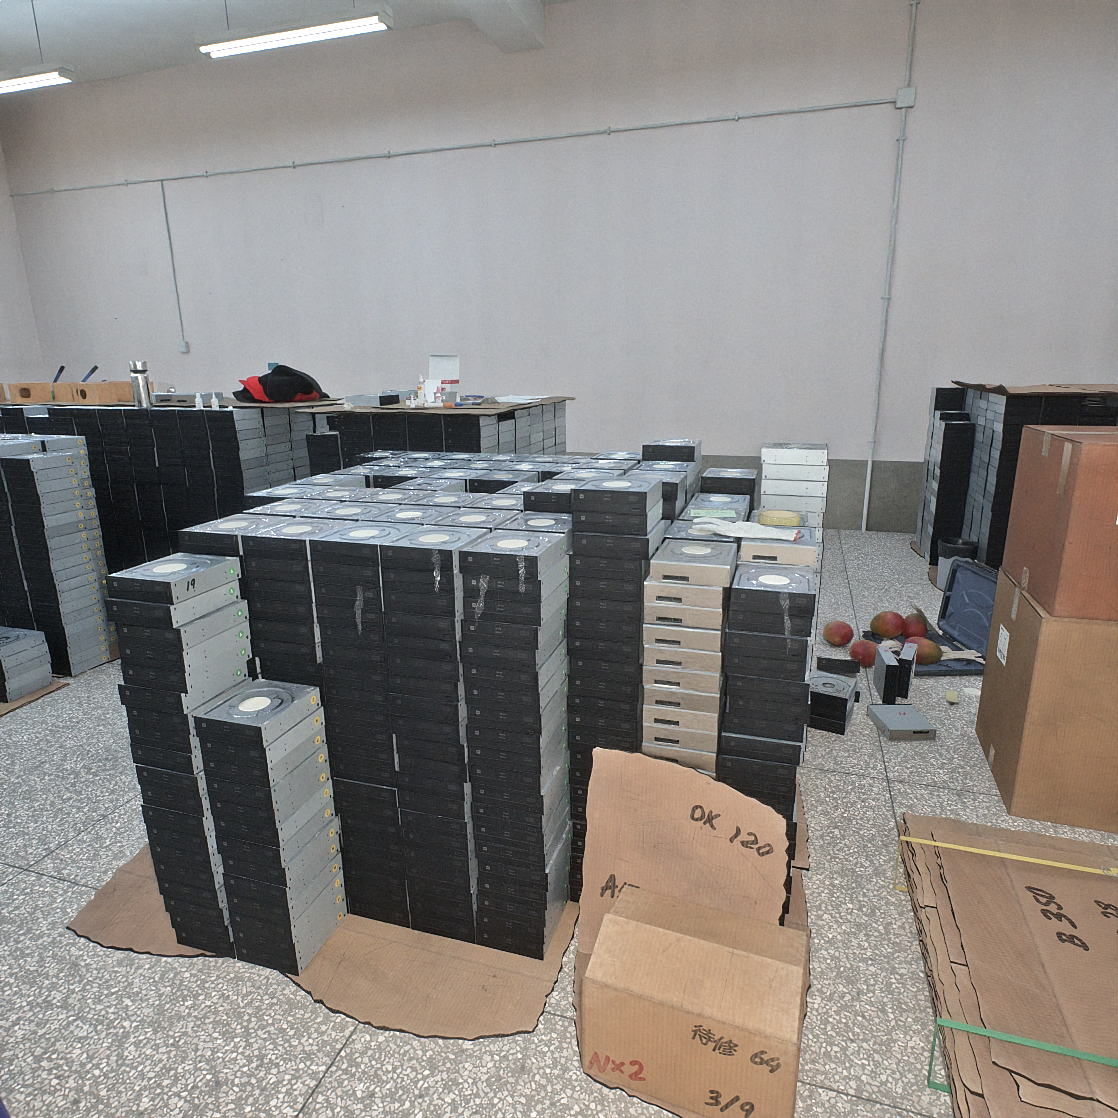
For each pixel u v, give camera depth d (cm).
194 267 605.1
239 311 602.4
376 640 136.2
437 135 516.3
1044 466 185.3
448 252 535.2
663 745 143.0
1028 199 421.2
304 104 540.8
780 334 479.9
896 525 486.8
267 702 135.4
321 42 525.0
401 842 147.3
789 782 136.0
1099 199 411.3
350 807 148.8
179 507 324.5
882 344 460.8
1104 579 169.0
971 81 415.7
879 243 449.6
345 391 590.5
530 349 534.4
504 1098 118.3
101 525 341.8
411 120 519.4
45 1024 132.5
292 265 576.9
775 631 131.3
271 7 472.1
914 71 422.7
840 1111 115.6
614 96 474.8
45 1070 123.9
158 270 616.7
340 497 177.1
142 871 171.0
